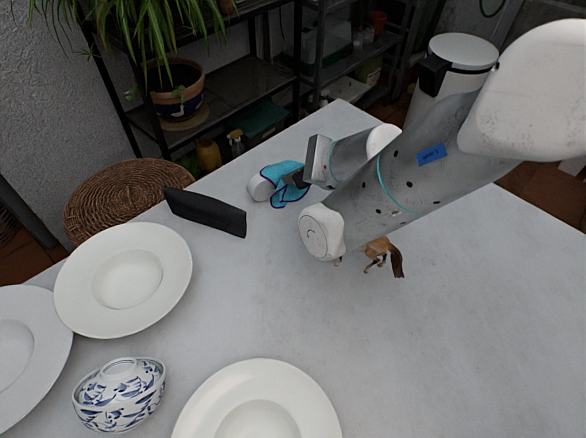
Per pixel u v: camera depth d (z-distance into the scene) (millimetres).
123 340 738
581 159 2148
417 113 2036
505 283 840
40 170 1456
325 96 2103
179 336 745
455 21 2687
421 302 805
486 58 1739
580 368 721
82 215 1207
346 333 756
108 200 1238
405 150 395
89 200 1252
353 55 2092
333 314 783
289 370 643
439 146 352
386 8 2396
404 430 646
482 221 957
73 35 1285
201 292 809
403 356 729
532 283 841
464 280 843
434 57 1767
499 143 290
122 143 1671
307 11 2116
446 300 809
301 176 796
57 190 1556
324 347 737
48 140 1417
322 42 1682
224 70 1797
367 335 755
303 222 599
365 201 470
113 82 1484
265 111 1960
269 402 627
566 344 751
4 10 1110
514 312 794
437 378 703
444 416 661
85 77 1392
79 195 1273
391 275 847
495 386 696
